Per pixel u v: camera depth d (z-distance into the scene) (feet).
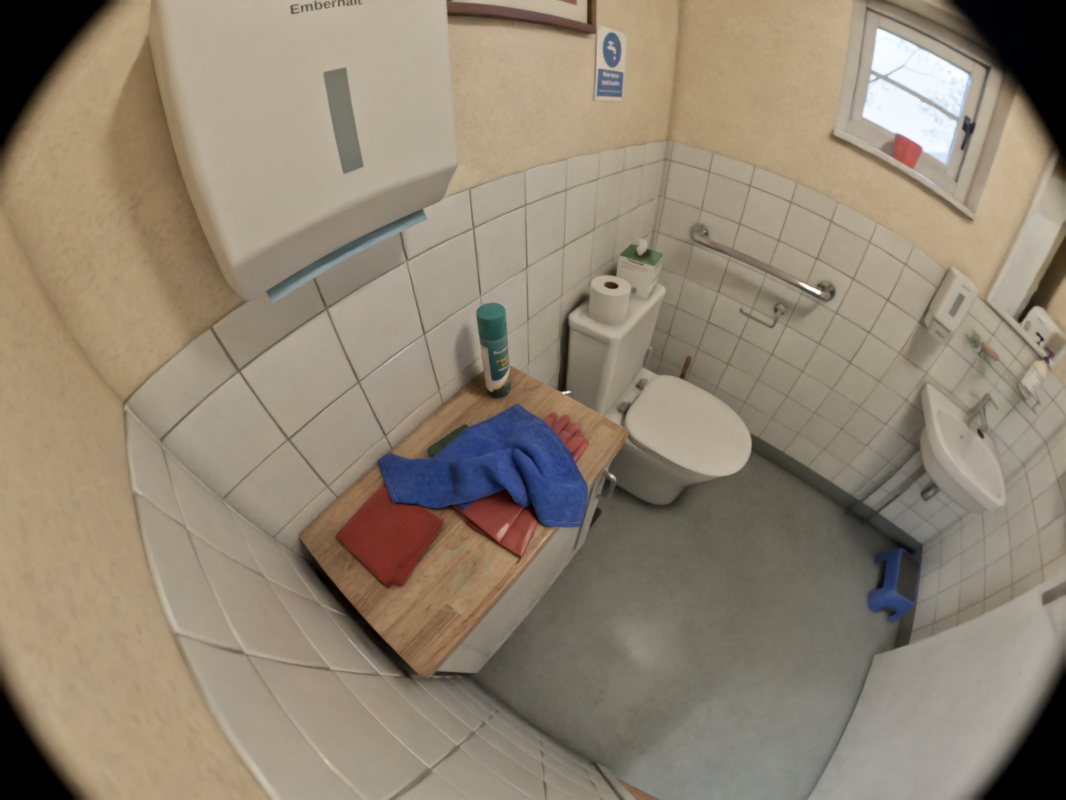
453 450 2.246
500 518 2.037
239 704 0.440
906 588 3.177
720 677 3.420
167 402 1.034
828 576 4.029
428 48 0.811
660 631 3.883
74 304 0.544
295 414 1.650
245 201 0.715
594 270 3.548
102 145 0.373
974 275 1.701
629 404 4.248
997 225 1.178
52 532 0.238
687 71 2.624
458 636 1.665
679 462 3.705
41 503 0.235
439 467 2.151
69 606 0.198
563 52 1.651
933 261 2.055
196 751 0.244
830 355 3.679
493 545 1.987
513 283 2.615
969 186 1.365
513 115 1.739
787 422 4.717
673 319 5.055
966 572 2.300
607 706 3.348
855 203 2.432
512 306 2.754
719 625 3.848
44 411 0.329
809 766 2.329
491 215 2.070
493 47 1.325
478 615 1.739
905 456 3.446
